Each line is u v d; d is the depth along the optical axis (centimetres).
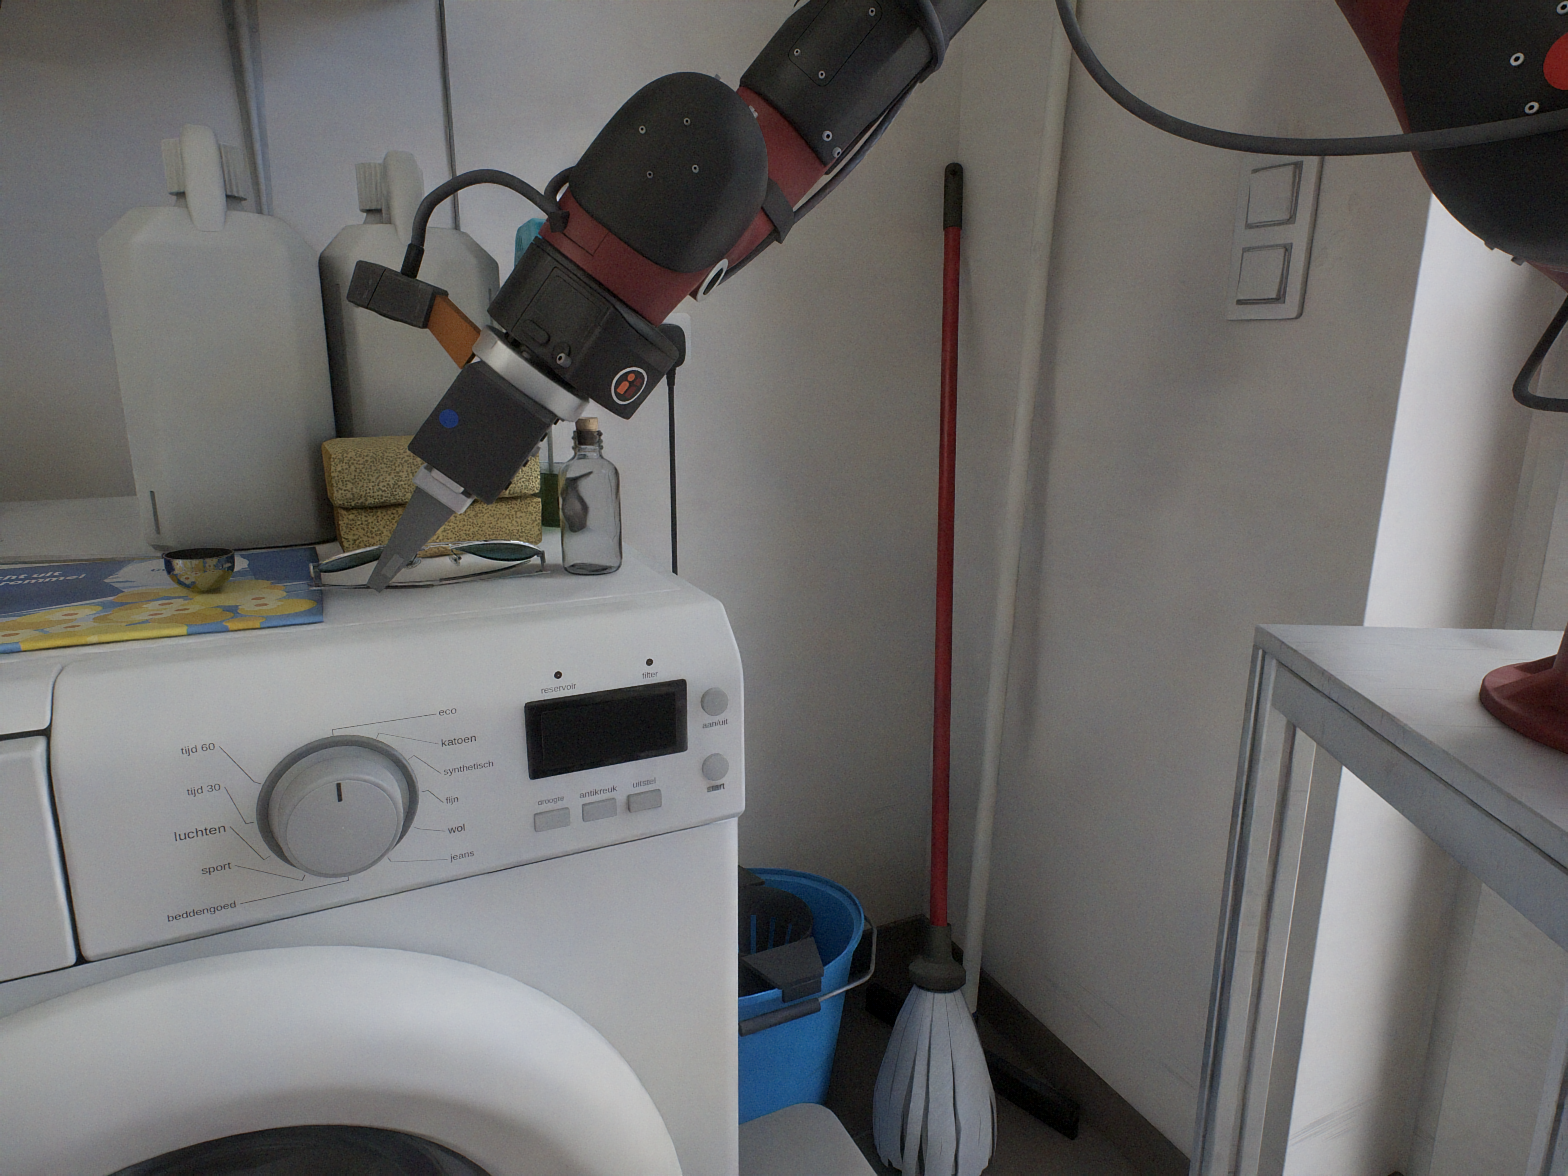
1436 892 105.4
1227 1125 83.3
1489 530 95.1
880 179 131.7
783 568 137.9
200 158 65.5
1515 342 90.4
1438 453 89.0
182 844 45.1
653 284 53.6
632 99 52.7
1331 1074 103.8
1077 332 118.5
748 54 120.3
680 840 57.1
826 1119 103.8
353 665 48.9
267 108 100.1
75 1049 41.5
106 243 63.7
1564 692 56.9
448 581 62.0
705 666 55.5
